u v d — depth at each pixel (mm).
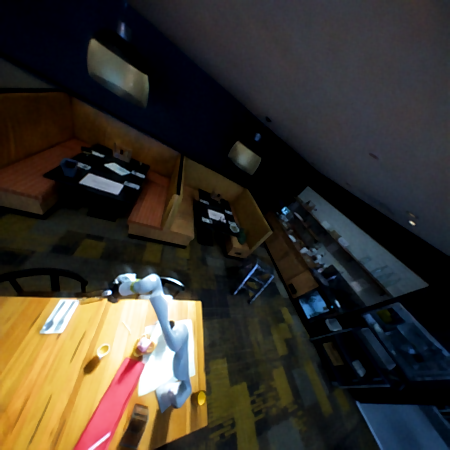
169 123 2931
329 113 876
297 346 2733
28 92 1795
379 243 2836
